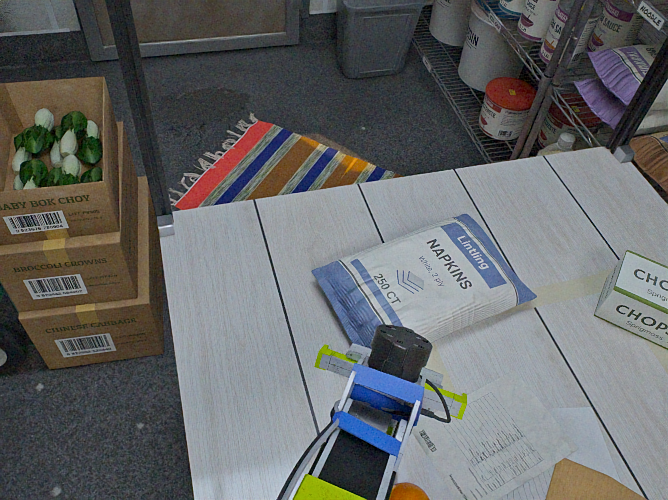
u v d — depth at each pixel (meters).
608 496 0.839
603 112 1.731
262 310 1.011
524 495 0.847
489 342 1.004
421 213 1.182
